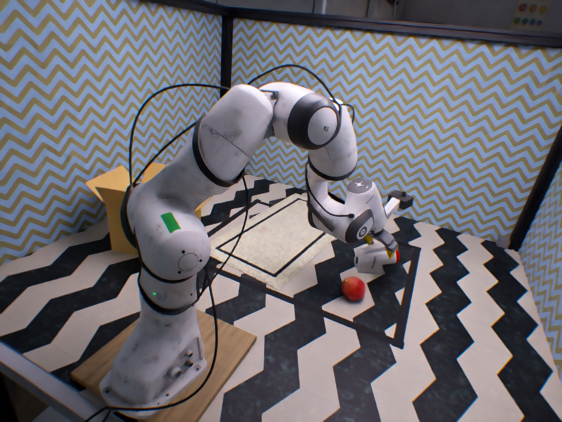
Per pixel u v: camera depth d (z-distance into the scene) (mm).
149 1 1220
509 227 1432
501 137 1330
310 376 780
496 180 1391
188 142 595
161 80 1371
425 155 1472
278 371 783
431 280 1170
